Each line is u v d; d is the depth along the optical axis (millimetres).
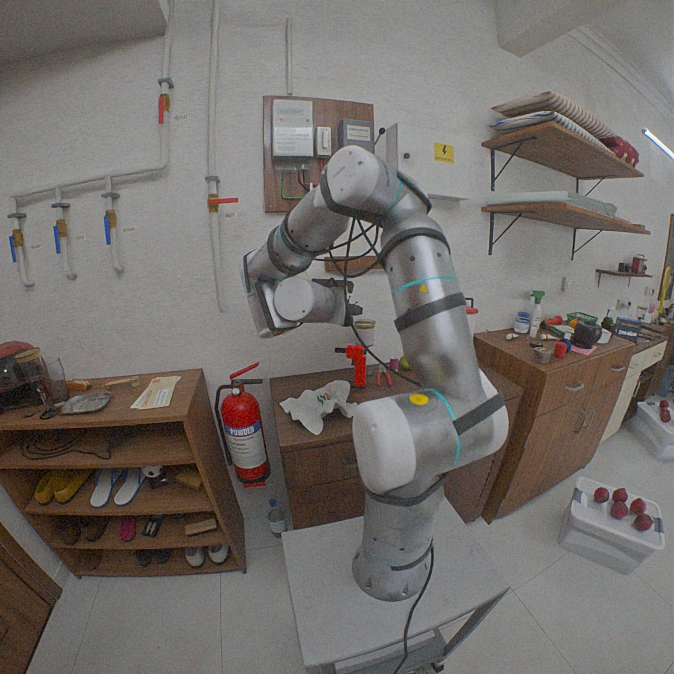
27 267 729
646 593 641
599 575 793
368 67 849
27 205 668
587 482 1075
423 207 452
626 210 1481
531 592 823
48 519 765
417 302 384
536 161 1131
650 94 1224
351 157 385
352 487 867
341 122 841
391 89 898
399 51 849
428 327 373
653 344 1400
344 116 877
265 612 852
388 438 308
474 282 1256
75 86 596
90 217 764
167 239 872
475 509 1166
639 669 424
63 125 629
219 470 1014
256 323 679
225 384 1084
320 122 865
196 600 861
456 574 453
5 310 735
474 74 945
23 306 759
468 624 484
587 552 915
